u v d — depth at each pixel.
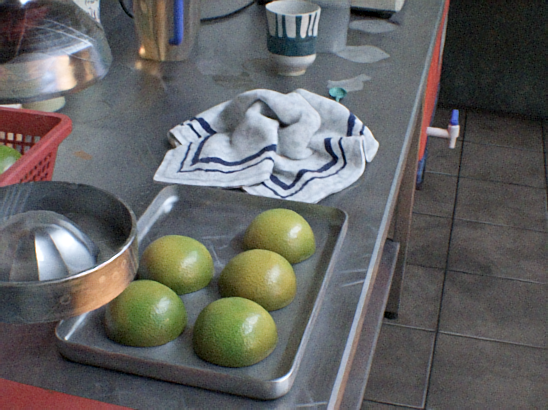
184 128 1.075
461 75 3.449
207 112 1.110
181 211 0.931
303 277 0.827
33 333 0.744
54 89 0.401
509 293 2.337
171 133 1.071
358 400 1.613
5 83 0.391
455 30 3.372
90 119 1.147
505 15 3.293
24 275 0.461
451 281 2.383
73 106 1.184
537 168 3.021
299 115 1.030
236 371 0.704
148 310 0.725
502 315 2.244
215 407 0.671
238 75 1.303
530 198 2.822
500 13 3.295
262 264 0.781
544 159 3.095
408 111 1.202
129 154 1.057
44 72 0.396
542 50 3.317
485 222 2.675
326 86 1.274
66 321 0.733
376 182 1.012
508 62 3.375
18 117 0.938
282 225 0.846
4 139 0.950
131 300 0.729
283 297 0.779
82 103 1.194
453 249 2.530
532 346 2.133
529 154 3.121
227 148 1.039
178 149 1.049
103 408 0.633
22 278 0.461
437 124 3.328
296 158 1.041
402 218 2.084
